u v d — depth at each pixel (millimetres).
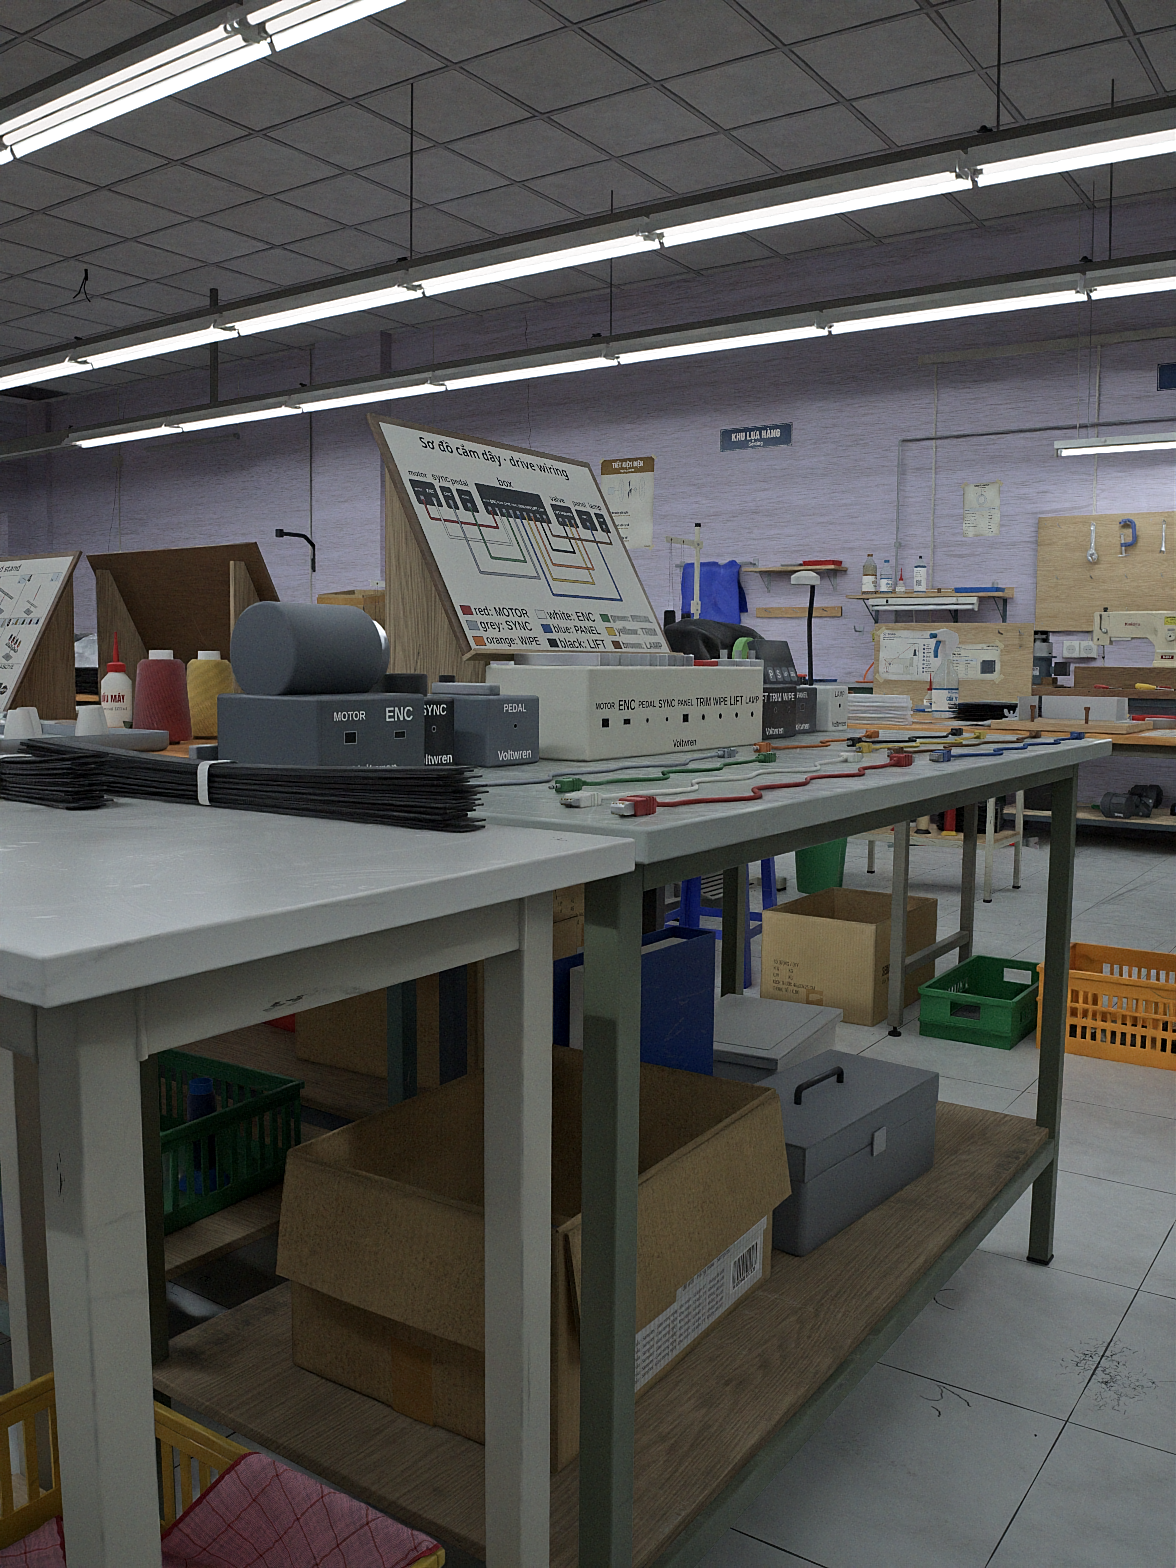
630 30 4863
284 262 7821
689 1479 1072
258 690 1090
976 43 4904
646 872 895
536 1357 776
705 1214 1244
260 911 535
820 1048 1983
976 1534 1309
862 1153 1582
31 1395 1028
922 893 5095
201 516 10943
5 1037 534
